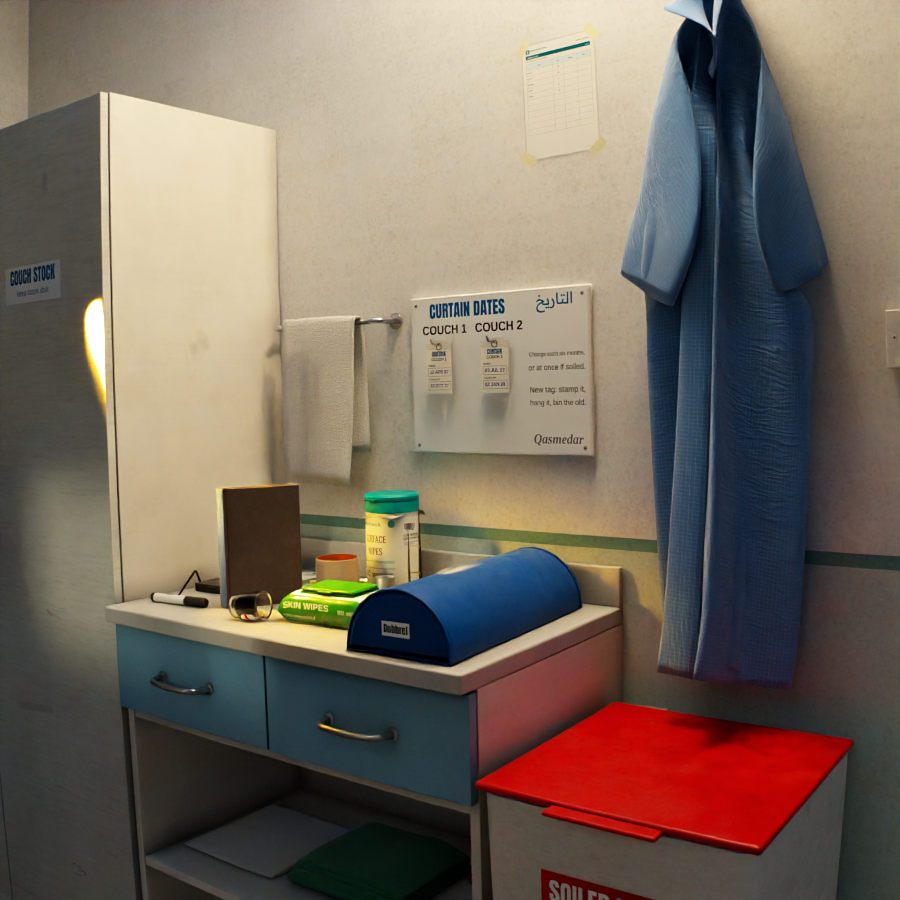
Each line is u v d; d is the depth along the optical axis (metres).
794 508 1.509
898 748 1.494
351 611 1.641
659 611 1.730
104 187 1.867
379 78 2.042
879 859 1.514
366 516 1.928
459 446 1.951
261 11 2.237
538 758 1.454
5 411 2.099
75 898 2.052
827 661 1.558
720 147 1.530
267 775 2.175
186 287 2.026
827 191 1.524
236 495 1.828
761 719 1.626
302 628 1.668
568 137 1.789
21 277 2.039
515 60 1.847
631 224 1.650
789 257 1.469
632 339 1.737
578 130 1.776
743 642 1.537
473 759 1.405
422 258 1.998
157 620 1.768
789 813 1.223
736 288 1.542
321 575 1.854
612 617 1.736
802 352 1.493
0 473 2.123
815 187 1.534
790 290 1.488
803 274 1.471
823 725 1.564
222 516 1.820
